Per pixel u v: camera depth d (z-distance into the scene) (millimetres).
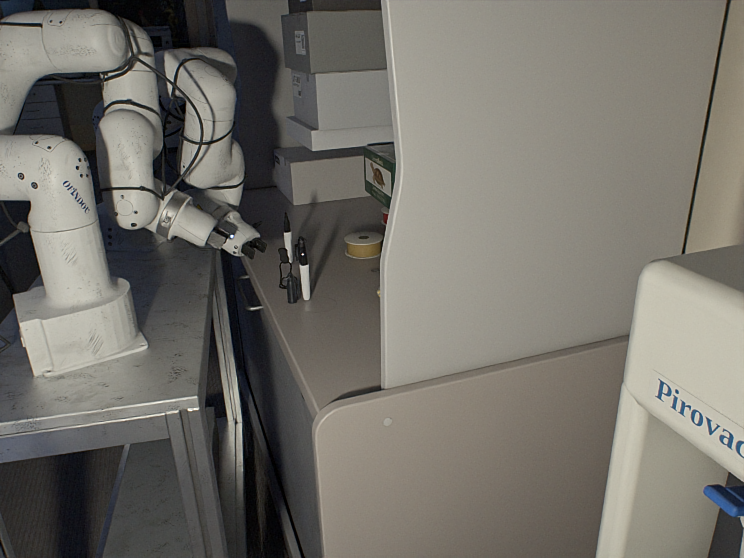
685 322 392
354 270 1137
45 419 671
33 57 795
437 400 737
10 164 702
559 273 755
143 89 886
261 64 1635
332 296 1030
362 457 730
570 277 763
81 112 6110
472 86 627
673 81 710
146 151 868
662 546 524
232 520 1272
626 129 711
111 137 848
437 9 587
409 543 810
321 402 739
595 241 756
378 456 738
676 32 687
